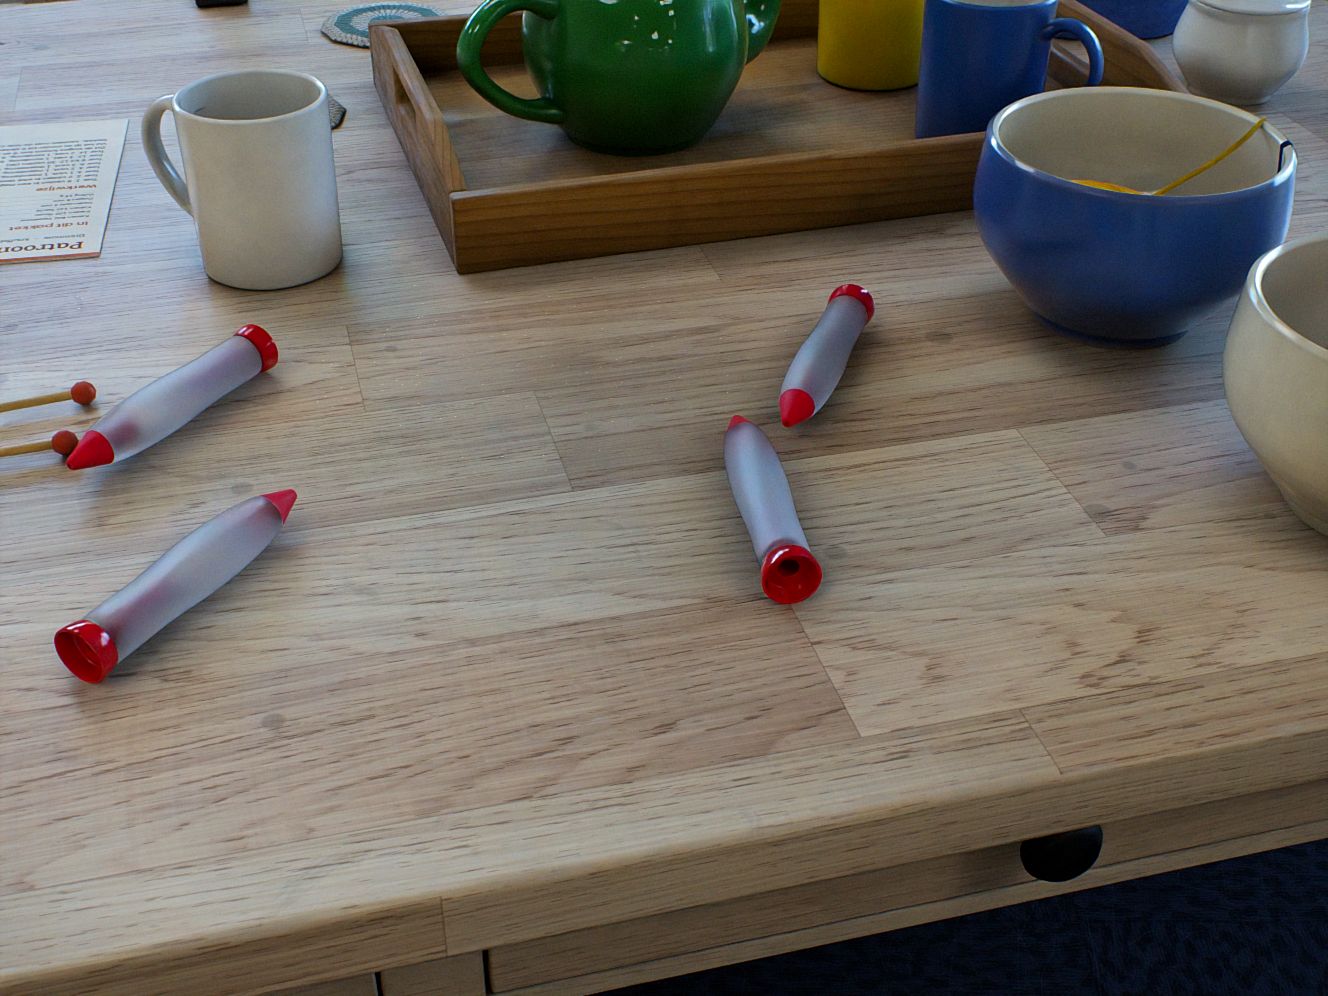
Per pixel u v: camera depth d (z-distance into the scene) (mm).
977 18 941
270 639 620
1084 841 633
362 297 857
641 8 927
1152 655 615
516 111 964
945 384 784
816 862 552
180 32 1214
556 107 978
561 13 942
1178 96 843
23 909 508
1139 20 1201
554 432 746
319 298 856
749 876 547
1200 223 738
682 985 1410
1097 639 623
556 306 850
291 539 674
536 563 661
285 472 717
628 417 757
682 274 882
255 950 506
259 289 860
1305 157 1024
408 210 949
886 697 594
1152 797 581
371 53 1103
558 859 527
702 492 705
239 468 719
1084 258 755
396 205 955
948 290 867
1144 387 783
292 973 516
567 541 674
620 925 636
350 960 519
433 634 623
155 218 938
